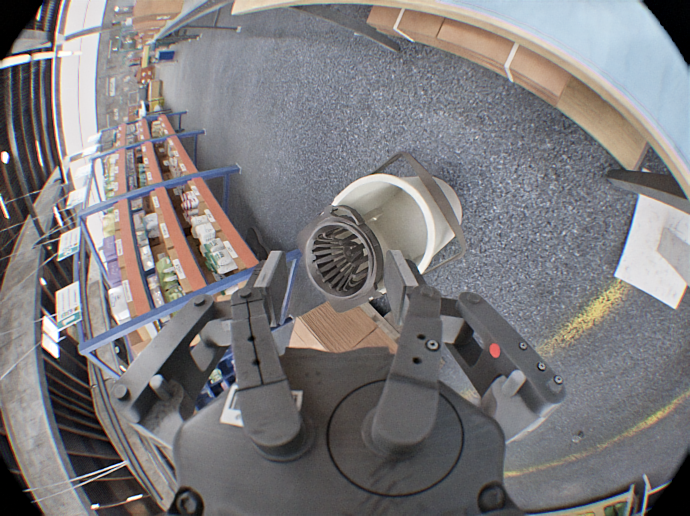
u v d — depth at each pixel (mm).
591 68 83
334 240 965
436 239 771
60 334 6125
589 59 79
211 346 86
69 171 8187
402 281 101
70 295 795
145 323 990
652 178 172
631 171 276
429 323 69
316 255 1025
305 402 52
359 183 804
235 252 1524
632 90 56
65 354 6029
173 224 1488
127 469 5484
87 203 3363
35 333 2523
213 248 1515
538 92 420
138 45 3089
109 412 1569
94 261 12451
